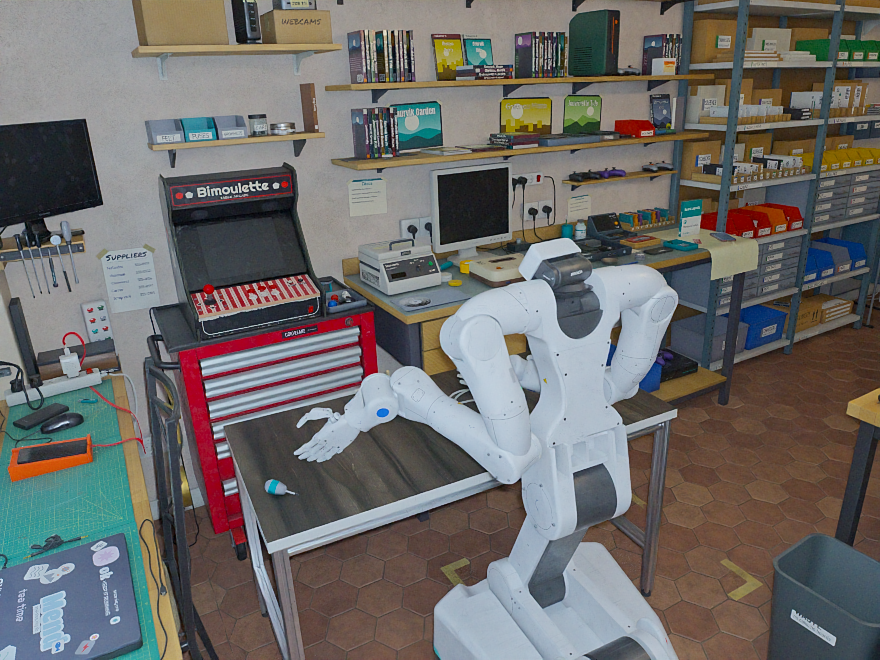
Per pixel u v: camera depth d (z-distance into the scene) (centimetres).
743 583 219.8
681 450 300.9
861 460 176.6
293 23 214.8
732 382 365.7
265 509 151.8
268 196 222.3
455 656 159.8
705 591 217.2
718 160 356.1
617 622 150.6
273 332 218.9
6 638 109.1
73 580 122.4
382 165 239.8
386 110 251.4
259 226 227.7
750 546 237.2
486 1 271.8
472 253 291.0
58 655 105.6
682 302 369.5
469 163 290.6
